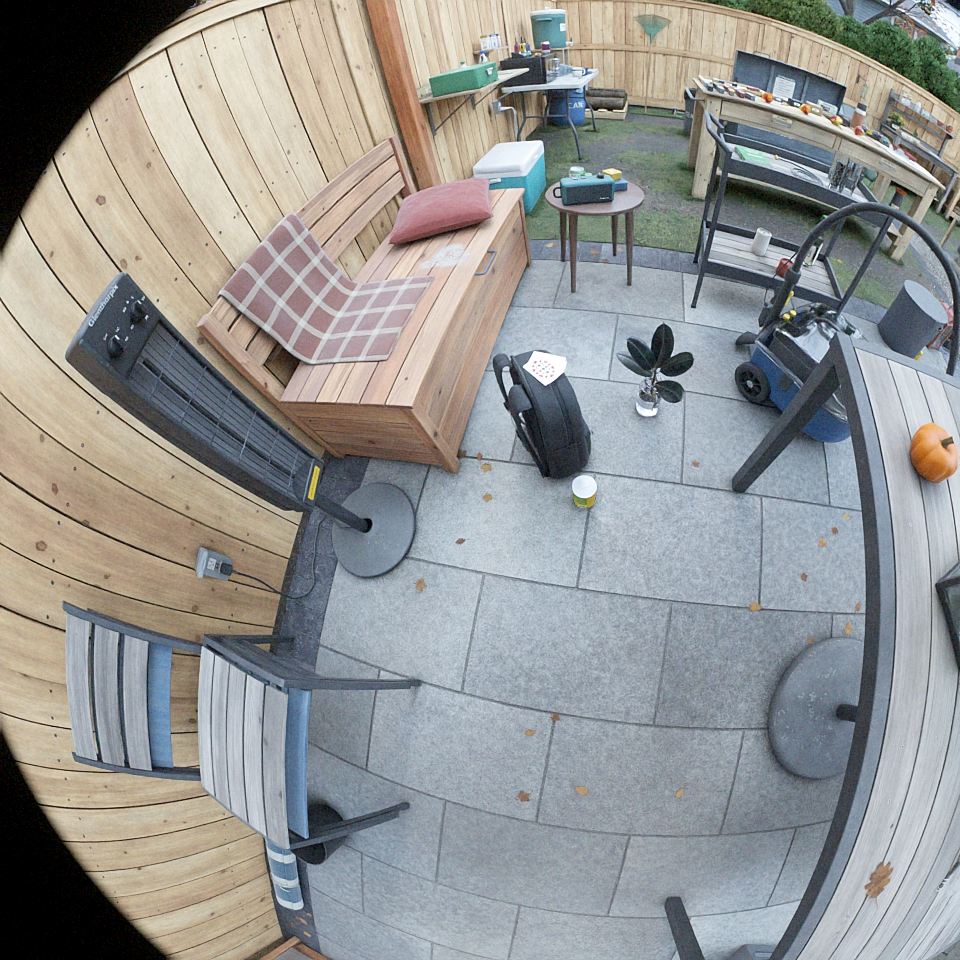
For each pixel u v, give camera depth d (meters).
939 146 1.845
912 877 0.206
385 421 1.045
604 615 1.145
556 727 1.022
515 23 1.428
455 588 1.193
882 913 0.184
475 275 1.132
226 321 0.703
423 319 1.042
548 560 1.217
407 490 1.328
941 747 0.313
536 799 0.931
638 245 1.810
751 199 2.086
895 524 0.460
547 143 2.590
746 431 1.358
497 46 1.295
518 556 1.225
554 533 1.248
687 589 1.161
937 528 0.450
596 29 2.158
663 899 0.747
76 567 0.317
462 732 1.019
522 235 1.556
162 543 0.627
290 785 0.563
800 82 1.804
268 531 1.084
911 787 0.299
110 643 0.354
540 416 0.952
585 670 1.085
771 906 0.666
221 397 0.552
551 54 1.526
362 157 0.960
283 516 1.161
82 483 0.346
